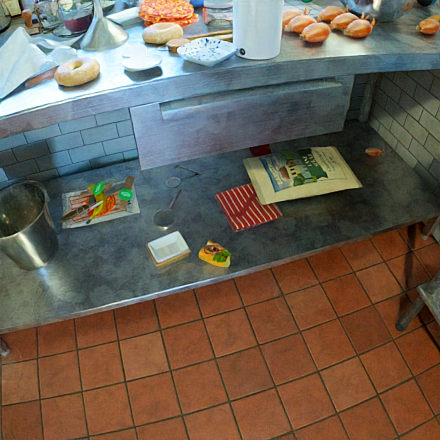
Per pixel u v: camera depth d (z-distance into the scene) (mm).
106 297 1096
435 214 1331
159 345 1196
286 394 1077
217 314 1277
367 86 1604
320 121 771
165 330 1234
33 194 1160
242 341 1205
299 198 1341
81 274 1152
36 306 1067
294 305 1294
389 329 1212
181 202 1368
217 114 681
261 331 1229
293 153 1394
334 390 1077
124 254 1208
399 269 1384
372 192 1396
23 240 1021
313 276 1375
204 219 1309
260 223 1290
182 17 763
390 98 1558
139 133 658
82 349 1180
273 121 734
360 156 1550
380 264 1404
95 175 1482
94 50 687
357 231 1263
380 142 1624
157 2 775
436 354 1131
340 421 1009
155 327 1241
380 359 1139
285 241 1238
